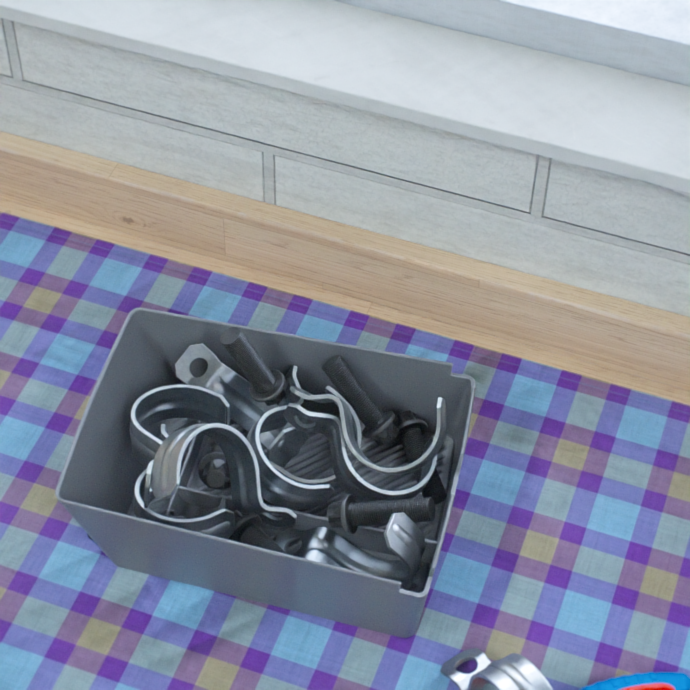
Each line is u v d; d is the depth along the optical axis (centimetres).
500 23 113.4
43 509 113.6
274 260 126.8
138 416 112.0
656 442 118.3
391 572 109.2
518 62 112.9
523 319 121.8
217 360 114.4
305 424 112.0
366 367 114.5
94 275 127.8
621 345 120.2
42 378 121.1
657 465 116.9
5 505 113.8
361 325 125.0
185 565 106.9
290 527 111.4
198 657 106.4
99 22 114.9
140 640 107.1
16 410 119.2
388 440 114.1
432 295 123.4
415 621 105.4
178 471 103.3
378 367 114.3
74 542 111.9
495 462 116.9
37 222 131.4
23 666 105.8
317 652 106.8
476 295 121.7
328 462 115.7
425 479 110.1
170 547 105.3
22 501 114.0
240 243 126.7
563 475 116.2
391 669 106.1
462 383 113.9
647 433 118.8
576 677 105.9
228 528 107.7
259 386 113.4
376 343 123.8
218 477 109.1
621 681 103.7
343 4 116.6
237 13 115.8
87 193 128.7
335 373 112.7
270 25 115.0
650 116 109.5
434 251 122.0
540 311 120.5
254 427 110.6
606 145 107.6
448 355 123.2
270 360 115.8
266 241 125.4
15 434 117.8
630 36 110.4
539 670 106.2
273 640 107.3
